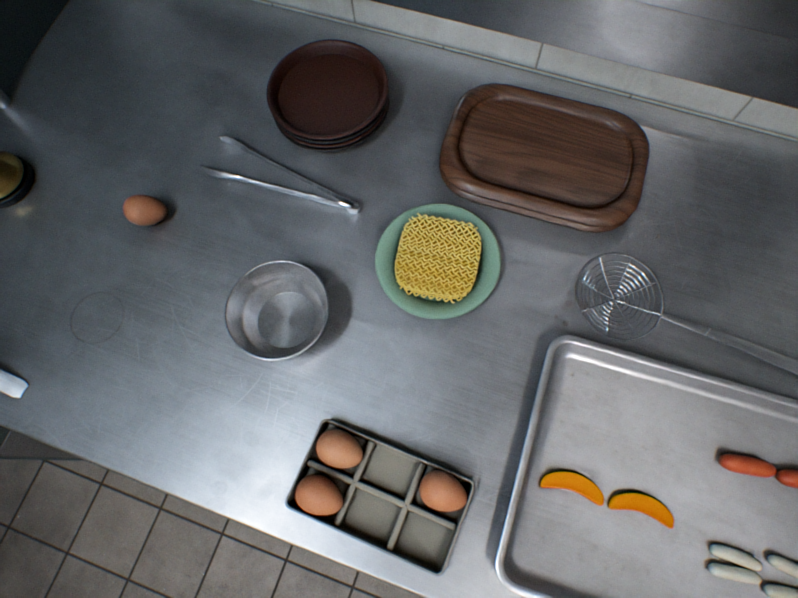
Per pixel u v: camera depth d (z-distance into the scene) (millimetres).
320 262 694
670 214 699
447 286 643
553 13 745
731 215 695
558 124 714
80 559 1426
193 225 717
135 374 656
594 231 683
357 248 698
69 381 656
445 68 784
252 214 719
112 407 644
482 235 680
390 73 784
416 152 740
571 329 655
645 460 601
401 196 720
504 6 752
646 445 606
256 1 845
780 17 732
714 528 577
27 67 812
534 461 605
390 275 669
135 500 1469
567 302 666
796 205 697
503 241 694
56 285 697
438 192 720
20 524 1459
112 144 762
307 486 566
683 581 562
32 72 809
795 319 649
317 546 589
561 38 731
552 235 695
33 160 759
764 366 633
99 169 750
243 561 1412
